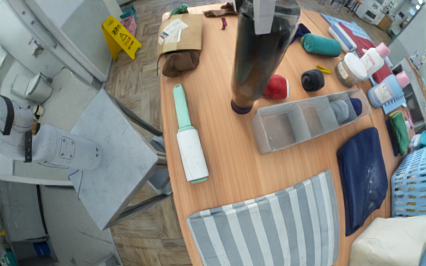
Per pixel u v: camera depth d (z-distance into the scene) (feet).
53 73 4.796
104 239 2.681
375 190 0.812
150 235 2.882
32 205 1.965
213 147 1.070
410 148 0.889
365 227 0.730
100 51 3.860
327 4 7.070
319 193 0.904
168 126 1.124
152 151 1.146
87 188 1.014
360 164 0.916
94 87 3.977
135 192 1.139
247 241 0.821
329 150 1.036
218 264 0.757
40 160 0.435
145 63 4.550
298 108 1.160
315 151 1.039
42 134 0.497
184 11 1.524
